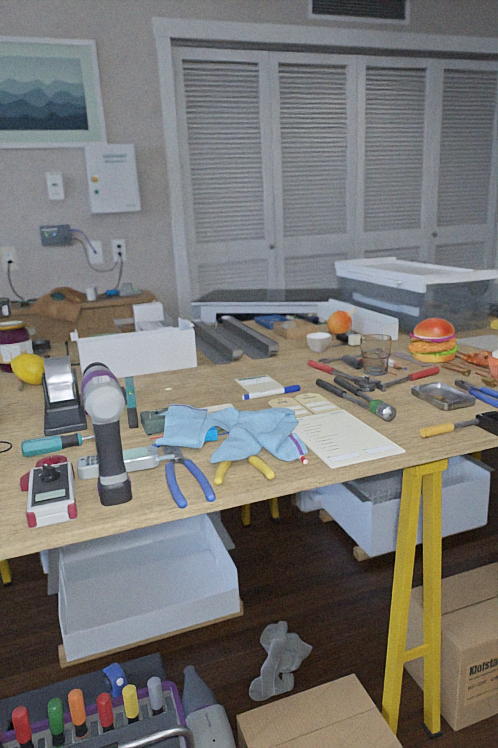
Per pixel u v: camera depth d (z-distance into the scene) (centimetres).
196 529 203.2
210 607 158.6
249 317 268.5
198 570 181.7
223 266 318.5
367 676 144.4
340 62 309.9
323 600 172.9
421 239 358.2
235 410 109.3
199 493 82.3
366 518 185.5
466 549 194.3
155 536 198.2
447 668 127.5
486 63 341.0
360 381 124.3
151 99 279.1
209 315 273.5
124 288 279.9
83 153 275.0
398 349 155.7
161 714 114.0
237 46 288.9
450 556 190.9
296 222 327.1
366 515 185.2
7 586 186.8
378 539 185.8
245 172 309.8
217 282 321.3
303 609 169.4
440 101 337.1
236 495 81.2
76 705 107.9
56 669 151.6
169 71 276.9
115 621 149.4
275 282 331.3
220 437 102.0
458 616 131.3
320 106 312.9
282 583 181.6
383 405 105.5
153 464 90.2
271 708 122.6
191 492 82.7
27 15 252.3
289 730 117.2
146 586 175.2
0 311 168.2
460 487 192.7
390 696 119.1
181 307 310.8
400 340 165.5
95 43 264.4
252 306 266.5
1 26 250.1
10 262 273.0
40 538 72.8
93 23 261.9
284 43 293.6
